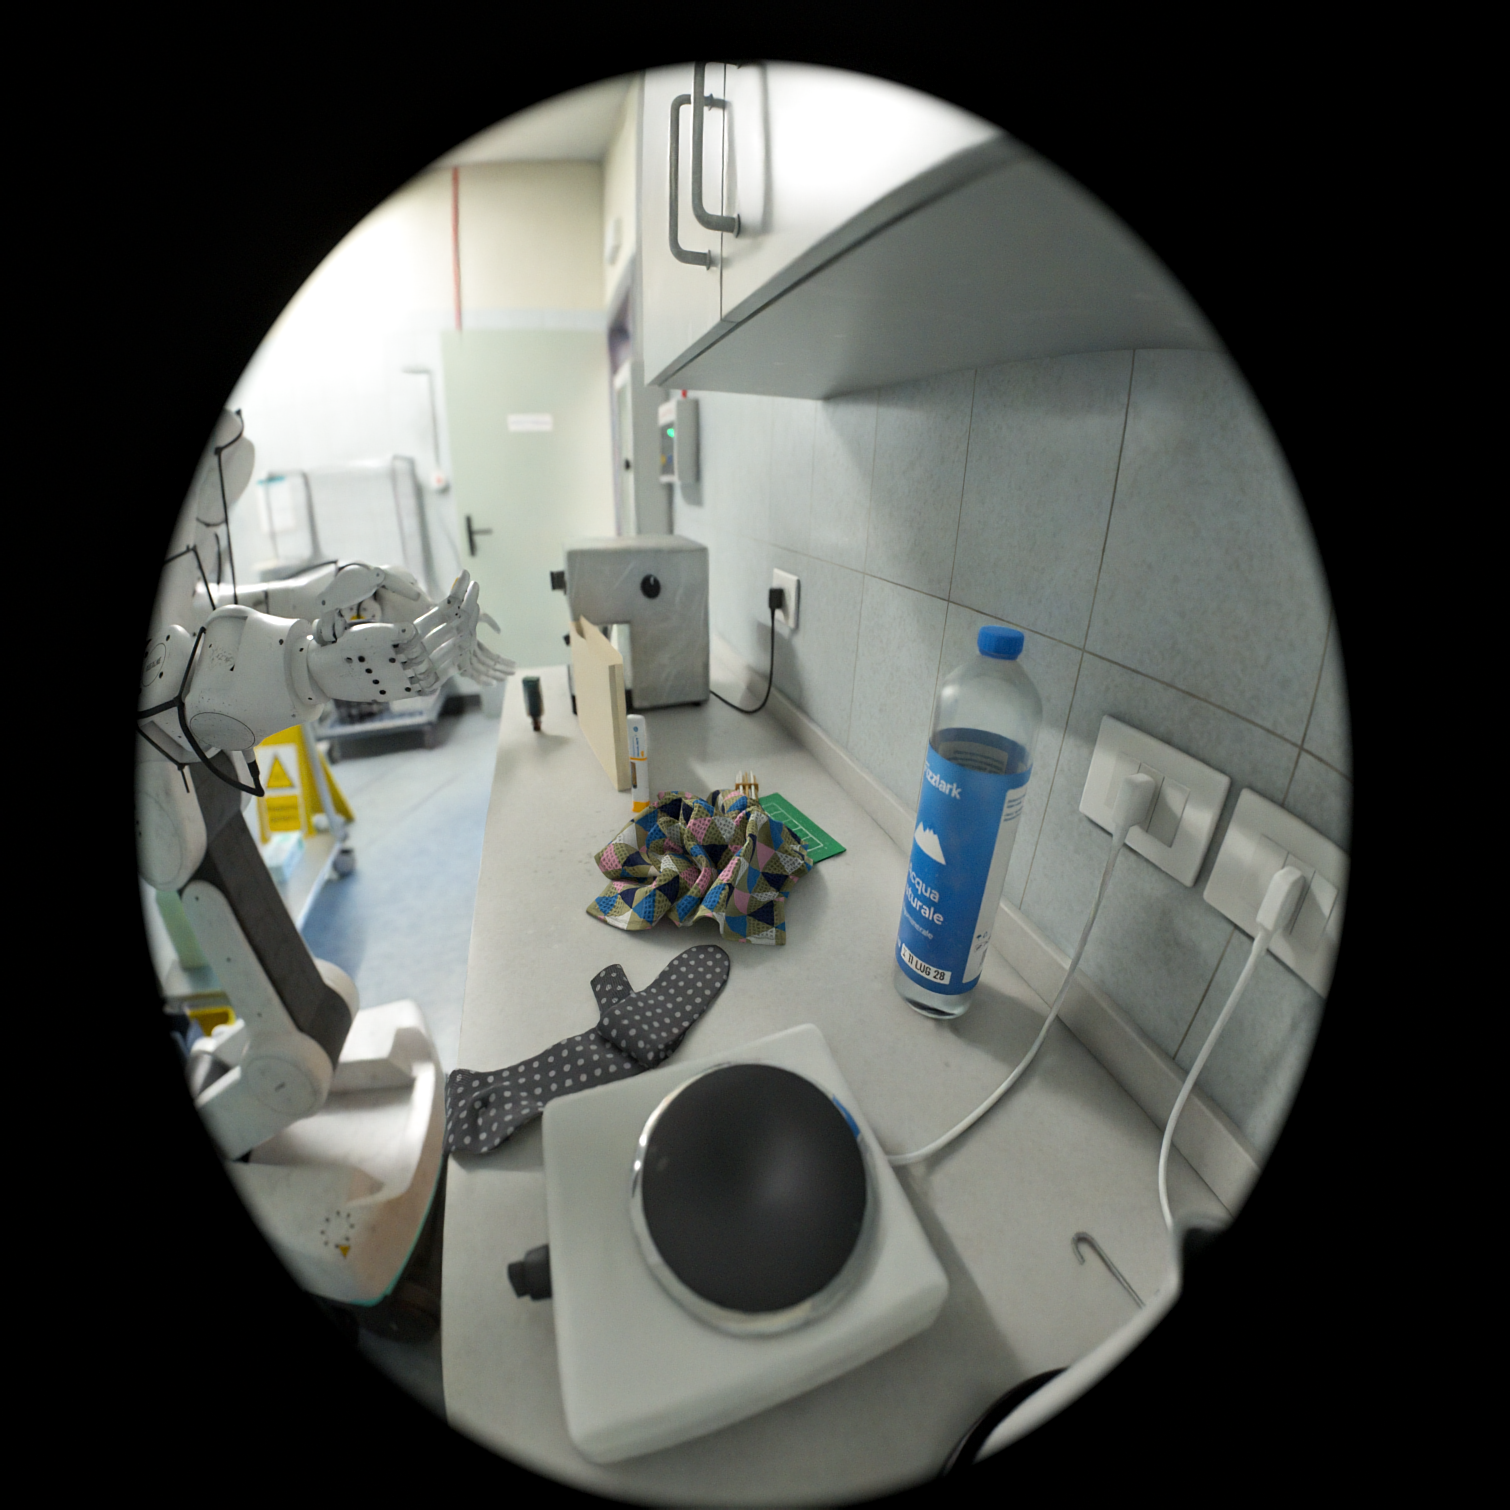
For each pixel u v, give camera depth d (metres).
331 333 2.686
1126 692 0.437
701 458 1.545
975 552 0.589
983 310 0.358
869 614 0.810
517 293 2.987
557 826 0.800
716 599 1.556
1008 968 0.583
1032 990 0.556
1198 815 0.379
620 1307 0.273
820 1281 0.279
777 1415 0.276
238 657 0.407
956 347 0.469
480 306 2.945
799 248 0.300
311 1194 0.804
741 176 0.362
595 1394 0.237
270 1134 0.812
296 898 1.789
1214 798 0.365
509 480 3.193
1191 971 0.400
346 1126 1.001
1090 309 0.313
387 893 2.112
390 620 0.981
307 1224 0.759
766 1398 0.253
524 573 3.424
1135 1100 0.440
